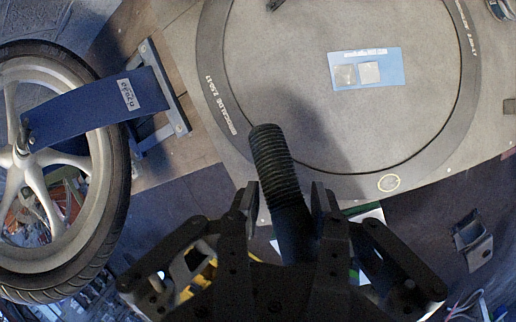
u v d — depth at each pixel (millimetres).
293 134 356
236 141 385
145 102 366
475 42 179
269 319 53
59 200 997
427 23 209
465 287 1400
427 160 300
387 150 321
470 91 222
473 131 249
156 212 1973
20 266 103
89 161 303
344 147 342
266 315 54
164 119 474
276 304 57
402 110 286
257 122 364
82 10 272
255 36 299
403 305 53
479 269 1243
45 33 221
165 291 66
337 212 102
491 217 1010
